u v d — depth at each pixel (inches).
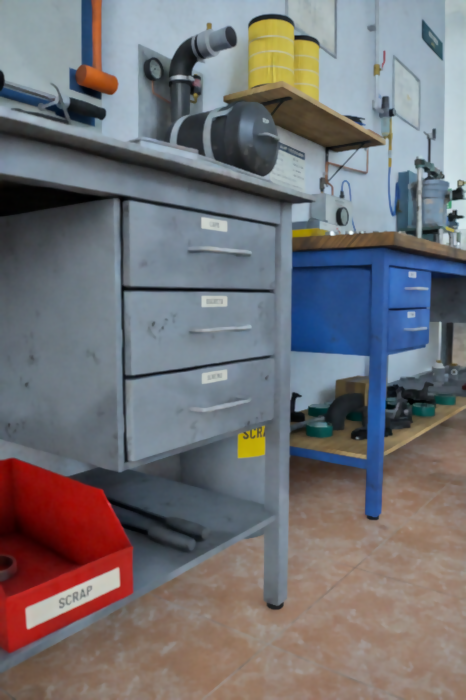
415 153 135.04
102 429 33.92
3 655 27.76
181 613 47.46
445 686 37.79
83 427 35.00
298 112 79.84
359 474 85.45
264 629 45.10
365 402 95.96
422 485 80.13
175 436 36.19
